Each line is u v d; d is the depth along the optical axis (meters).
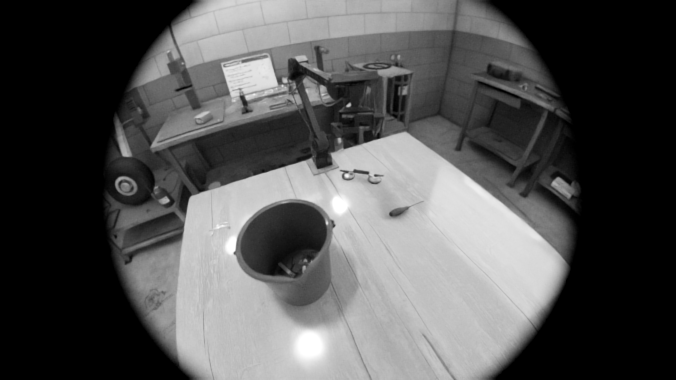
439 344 0.563
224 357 0.564
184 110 1.699
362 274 0.746
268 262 0.721
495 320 0.587
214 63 1.722
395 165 1.196
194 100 1.636
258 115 1.461
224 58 1.733
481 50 2.242
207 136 1.438
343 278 0.740
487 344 0.541
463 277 0.704
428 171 1.138
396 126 2.226
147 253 1.699
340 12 1.876
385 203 0.988
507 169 2.207
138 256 1.674
